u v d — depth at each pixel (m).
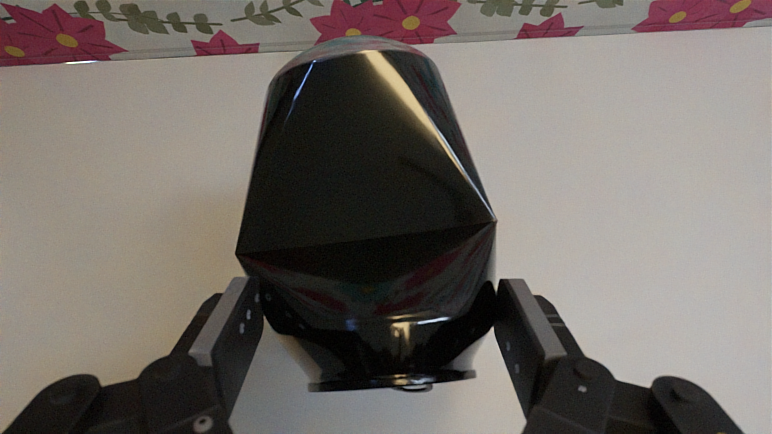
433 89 0.149
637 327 0.275
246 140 0.321
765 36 0.357
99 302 0.279
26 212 0.300
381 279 0.129
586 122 0.327
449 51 0.350
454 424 0.255
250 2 0.303
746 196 0.307
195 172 0.311
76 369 0.265
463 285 0.128
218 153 0.317
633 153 0.318
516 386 0.119
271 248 0.148
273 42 0.340
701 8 0.337
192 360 0.097
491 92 0.336
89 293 0.281
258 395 0.260
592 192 0.307
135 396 0.094
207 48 0.341
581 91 0.337
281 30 0.329
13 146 0.318
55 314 0.276
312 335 0.121
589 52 0.350
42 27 0.310
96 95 0.334
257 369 0.265
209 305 0.125
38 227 0.296
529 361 0.109
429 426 0.255
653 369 0.266
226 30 0.325
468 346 0.125
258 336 0.137
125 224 0.298
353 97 0.144
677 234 0.297
